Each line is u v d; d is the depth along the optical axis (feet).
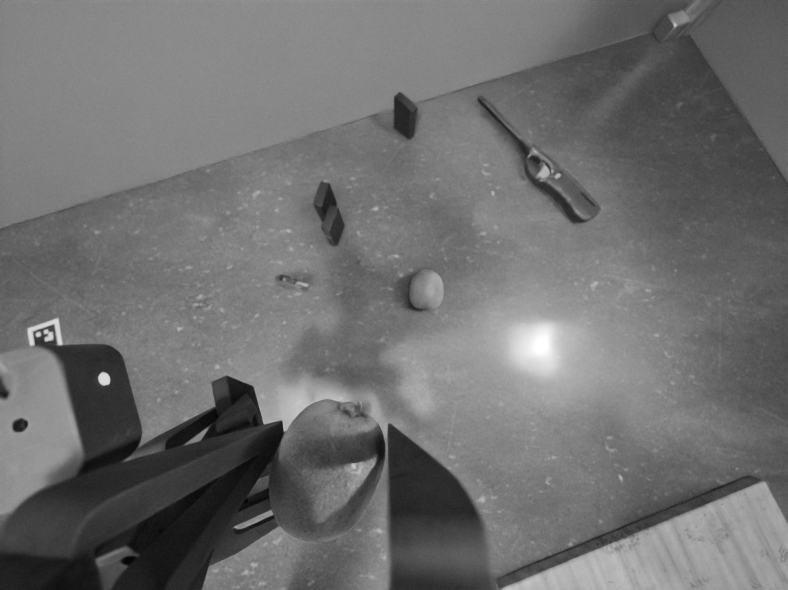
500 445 1.225
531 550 1.155
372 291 1.346
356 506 0.350
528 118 1.510
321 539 0.349
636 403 1.254
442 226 1.403
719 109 1.517
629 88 1.541
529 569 1.125
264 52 1.062
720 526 1.118
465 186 1.441
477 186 1.441
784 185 1.438
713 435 1.230
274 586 1.135
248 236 1.396
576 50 1.555
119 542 0.322
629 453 1.218
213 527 0.305
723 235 1.392
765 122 1.443
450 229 1.400
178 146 1.307
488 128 1.500
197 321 1.323
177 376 1.279
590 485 1.197
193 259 1.376
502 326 1.315
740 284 1.348
